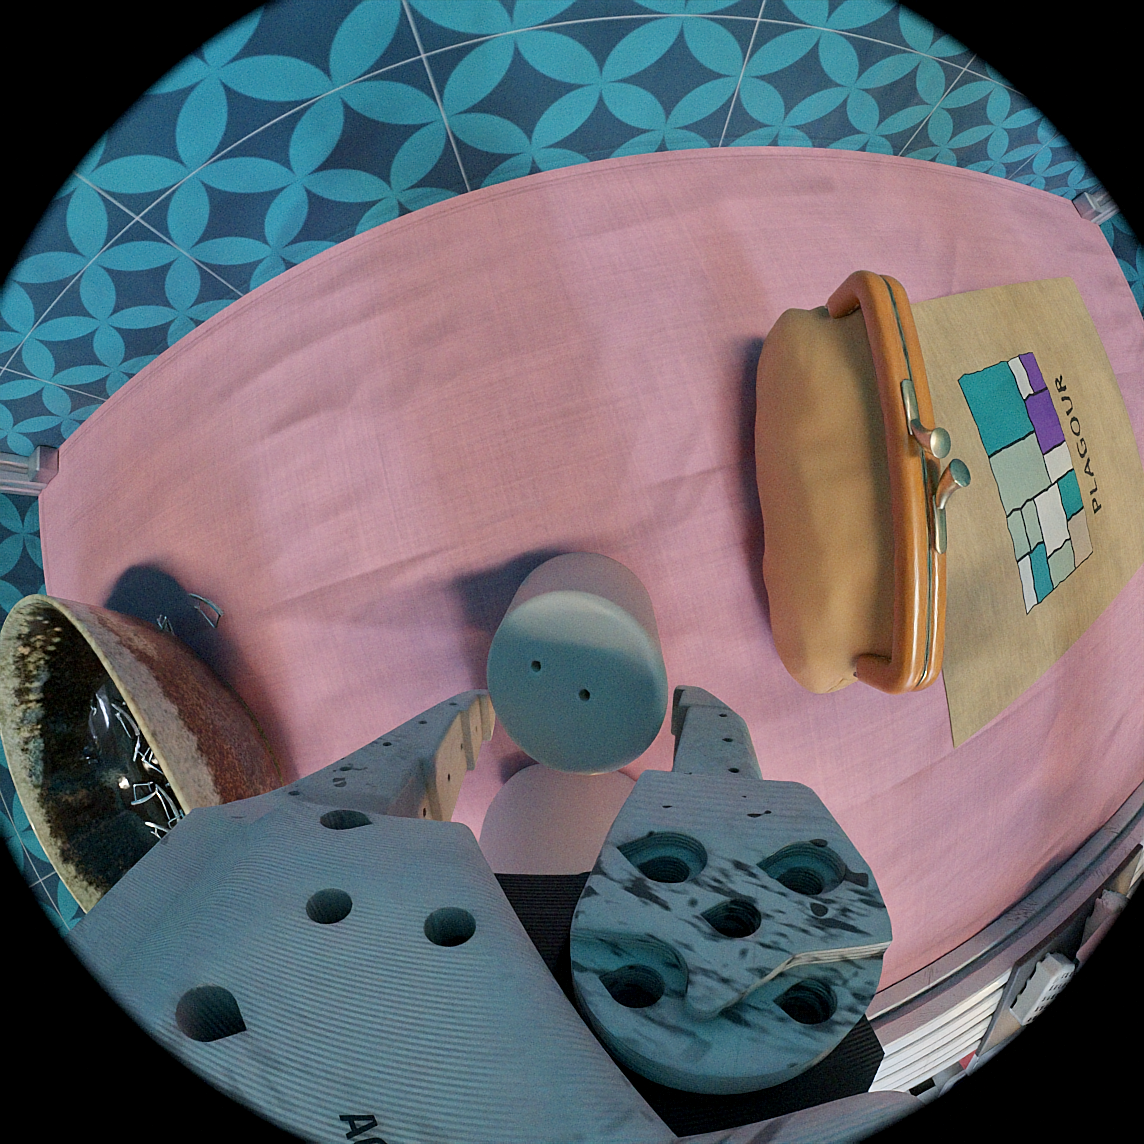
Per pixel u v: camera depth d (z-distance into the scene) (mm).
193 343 156
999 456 148
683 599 153
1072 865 143
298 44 56
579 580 94
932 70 82
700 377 152
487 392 153
